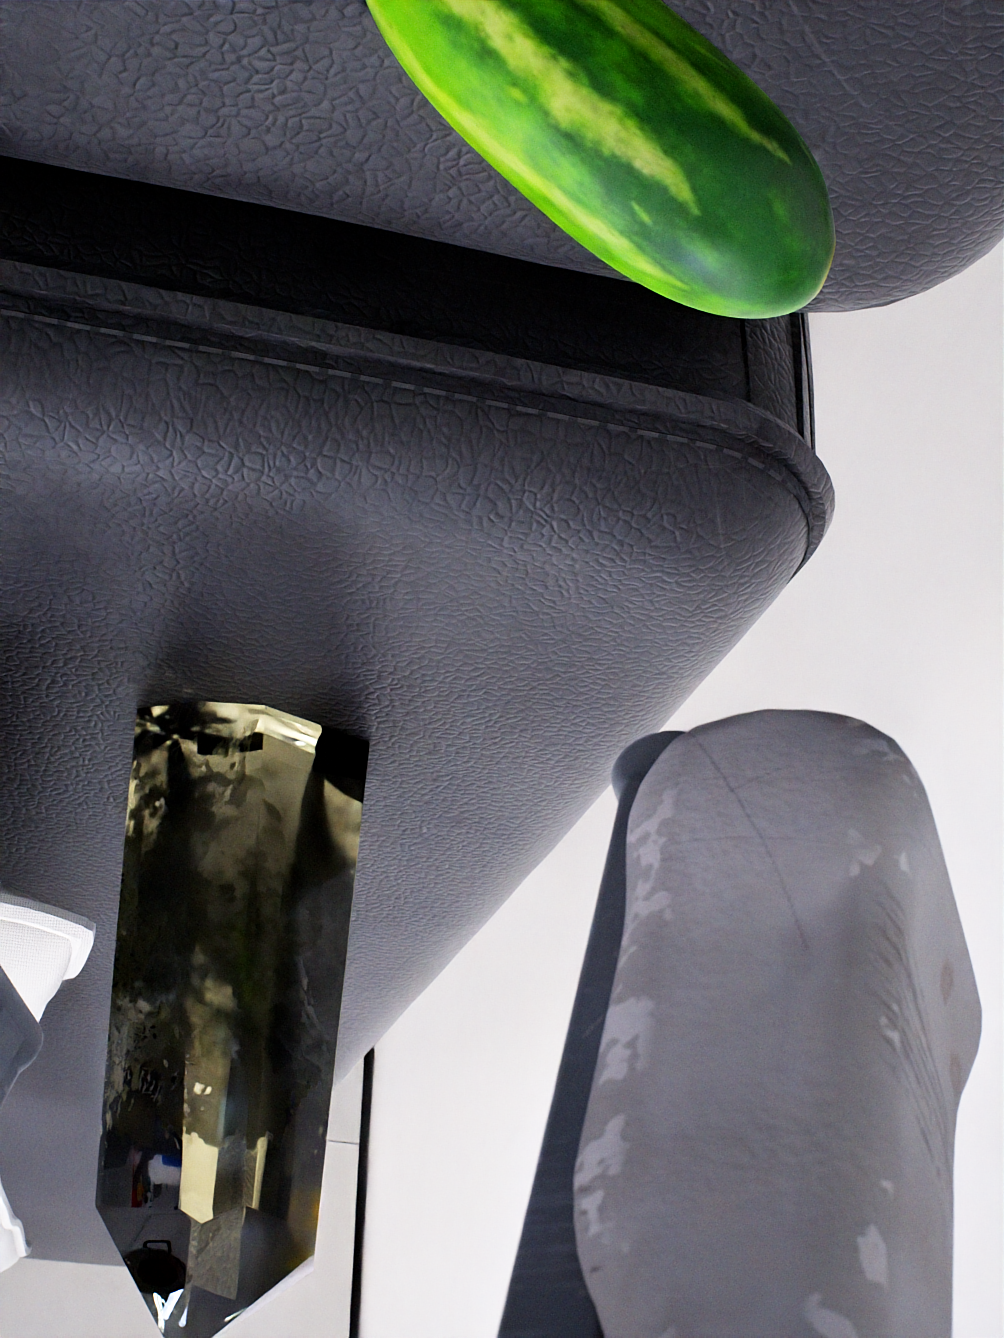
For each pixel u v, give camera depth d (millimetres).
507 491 255
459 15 163
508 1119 755
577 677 297
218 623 283
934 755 460
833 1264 57
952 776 449
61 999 455
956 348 481
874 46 195
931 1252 62
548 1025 725
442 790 337
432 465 252
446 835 355
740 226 158
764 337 274
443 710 307
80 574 271
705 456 259
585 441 255
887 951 68
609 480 257
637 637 285
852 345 547
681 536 263
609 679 298
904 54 196
